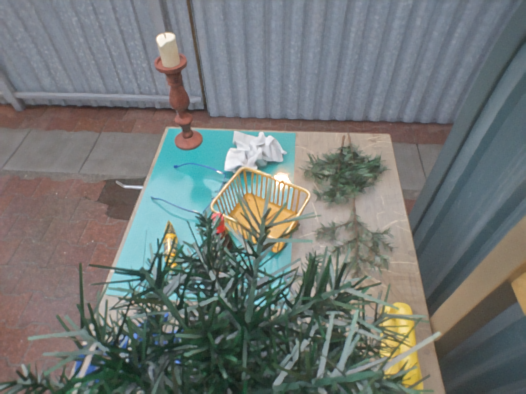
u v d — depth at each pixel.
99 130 2.350
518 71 0.774
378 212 0.793
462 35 1.832
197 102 2.323
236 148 0.940
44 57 2.224
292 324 0.155
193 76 2.226
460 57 1.932
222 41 1.981
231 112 2.345
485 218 0.858
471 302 0.505
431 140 2.176
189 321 0.167
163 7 1.918
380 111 2.230
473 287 0.502
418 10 1.772
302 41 1.944
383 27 1.837
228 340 0.158
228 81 2.170
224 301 0.163
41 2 1.969
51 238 1.817
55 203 1.964
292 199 0.765
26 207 1.953
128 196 1.979
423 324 0.633
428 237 1.217
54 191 2.020
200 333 0.100
